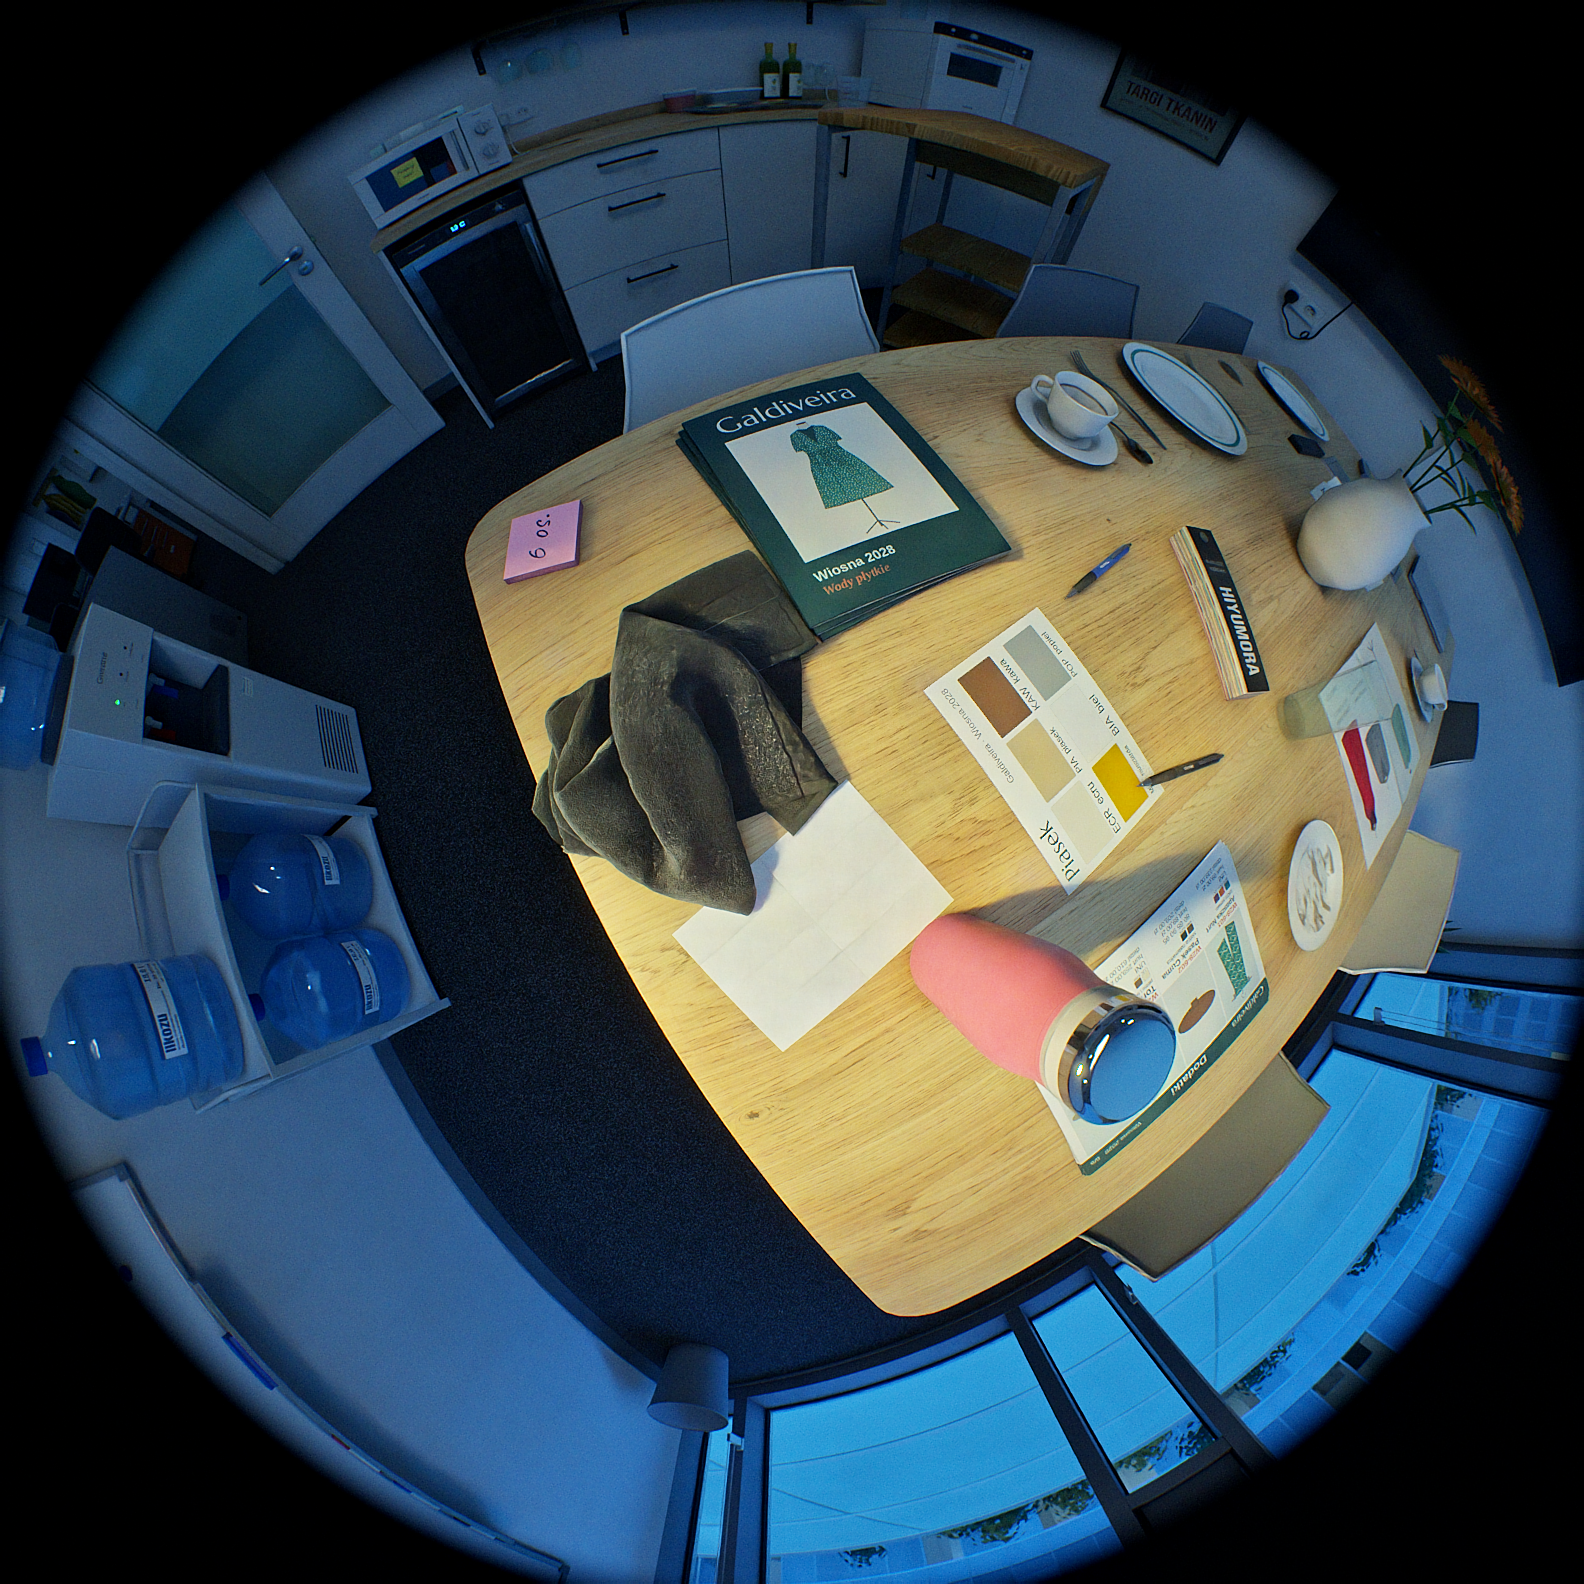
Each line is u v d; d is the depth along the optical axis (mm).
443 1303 554
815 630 366
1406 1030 593
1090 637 380
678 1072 1035
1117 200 508
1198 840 361
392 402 993
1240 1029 337
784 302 412
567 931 1069
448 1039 1029
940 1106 337
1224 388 452
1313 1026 1014
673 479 394
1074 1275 873
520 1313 716
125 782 324
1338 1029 915
